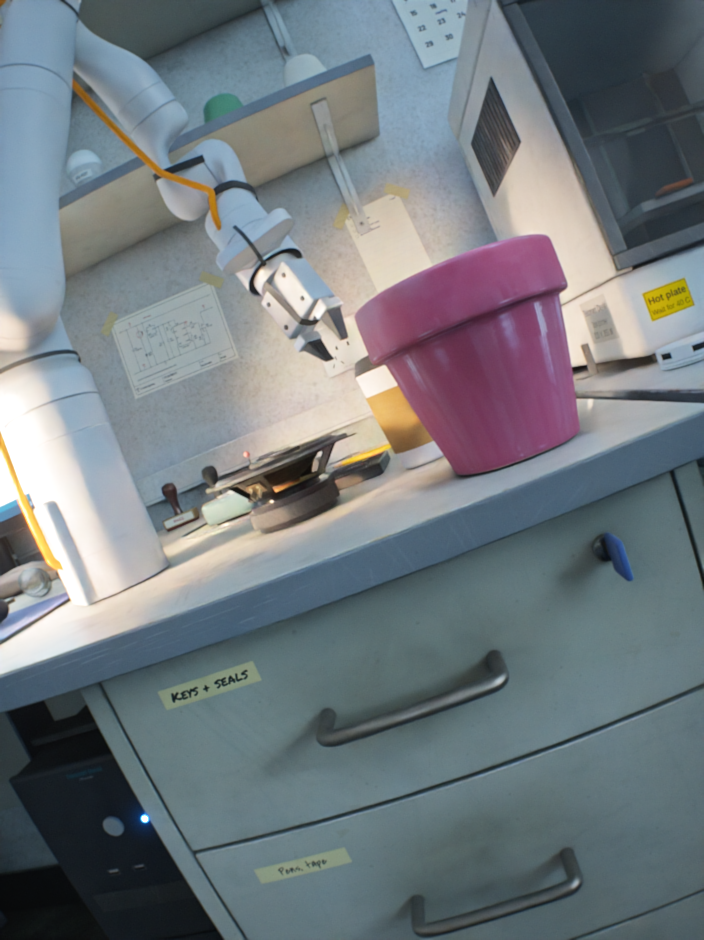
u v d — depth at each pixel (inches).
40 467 19.47
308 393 42.39
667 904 15.06
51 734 22.23
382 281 41.22
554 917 15.15
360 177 40.49
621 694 14.26
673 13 26.79
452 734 14.60
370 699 14.60
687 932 15.06
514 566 14.03
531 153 25.44
